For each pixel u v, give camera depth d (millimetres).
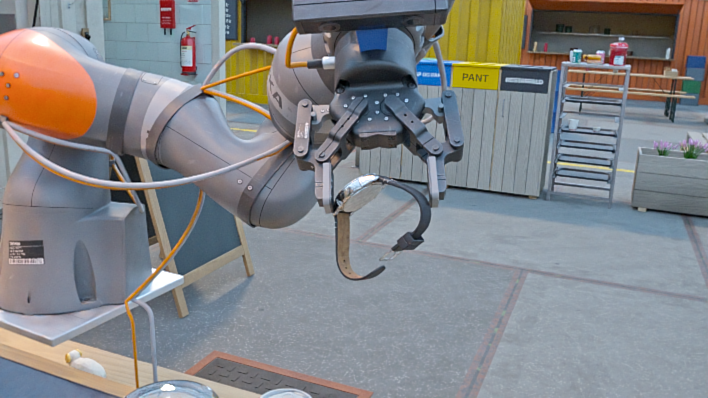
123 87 911
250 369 2317
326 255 3559
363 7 487
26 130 894
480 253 3689
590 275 3396
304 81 728
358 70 527
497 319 2818
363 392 2193
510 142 4958
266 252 3570
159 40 6588
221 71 6407
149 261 1117
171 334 2561
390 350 2503
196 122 910
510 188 5040
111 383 816
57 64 884
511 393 2222
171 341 2503
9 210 971
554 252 3753
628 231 4235
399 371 2347
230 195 893
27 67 867
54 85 877
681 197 4635
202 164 901
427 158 502
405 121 514
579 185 5222
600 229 4258
